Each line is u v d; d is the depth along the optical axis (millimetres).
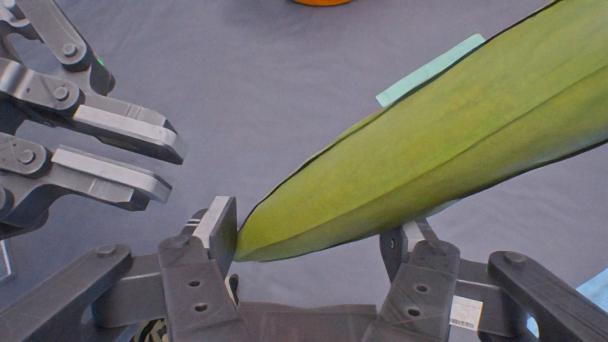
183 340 67
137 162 514
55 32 162
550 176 388
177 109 527
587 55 80
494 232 384
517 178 395
